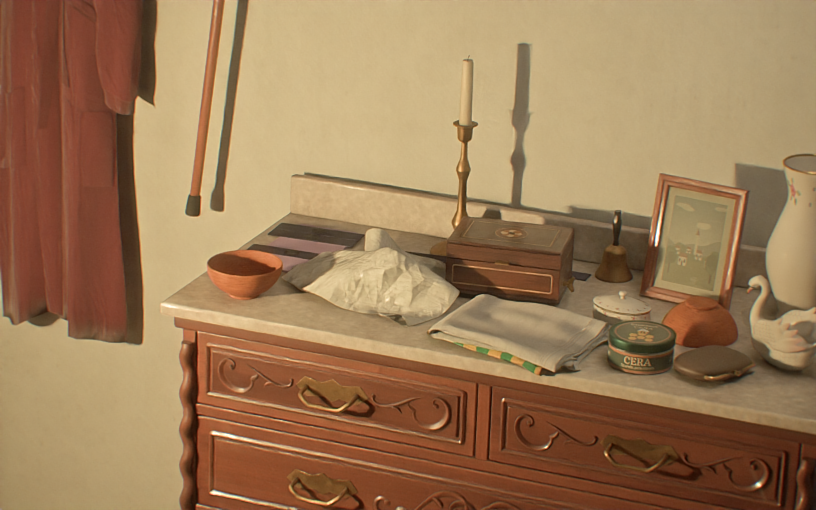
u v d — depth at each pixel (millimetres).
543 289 3711
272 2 4038
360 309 3683
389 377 3609
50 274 4275
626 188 3900
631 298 3648
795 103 3745
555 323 3586
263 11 4049
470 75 3827
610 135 3881
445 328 3547
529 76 3902
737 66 3762
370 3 3969
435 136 4001
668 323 3611
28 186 4200
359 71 4017
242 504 3789
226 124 4147
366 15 3979
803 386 3456
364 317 3658
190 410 3757
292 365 3669
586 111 3883
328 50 4026
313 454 3704
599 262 3914
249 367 3698
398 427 3634
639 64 3823
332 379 3647
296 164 4120
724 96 3786
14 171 4192
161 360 4357
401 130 4022
